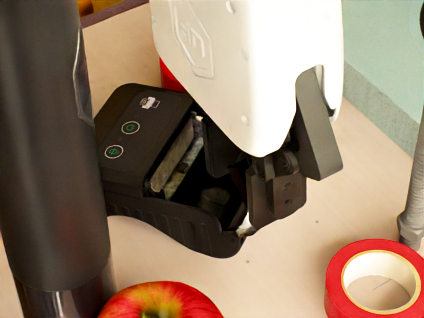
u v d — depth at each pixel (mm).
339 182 600
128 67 676
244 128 432
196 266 558
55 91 392
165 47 478
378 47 639
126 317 461
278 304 540
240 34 398
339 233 573
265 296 543
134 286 479
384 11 664
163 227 558
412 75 620
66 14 377
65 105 400
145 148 561
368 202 589
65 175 423
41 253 453
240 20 394
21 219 439
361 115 640
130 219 583
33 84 384
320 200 590
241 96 421
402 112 601
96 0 852
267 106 416
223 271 556
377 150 618
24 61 375
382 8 667
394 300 540
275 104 417
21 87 383
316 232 574
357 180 601
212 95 447
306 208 586
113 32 702
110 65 678
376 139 625
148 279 553
